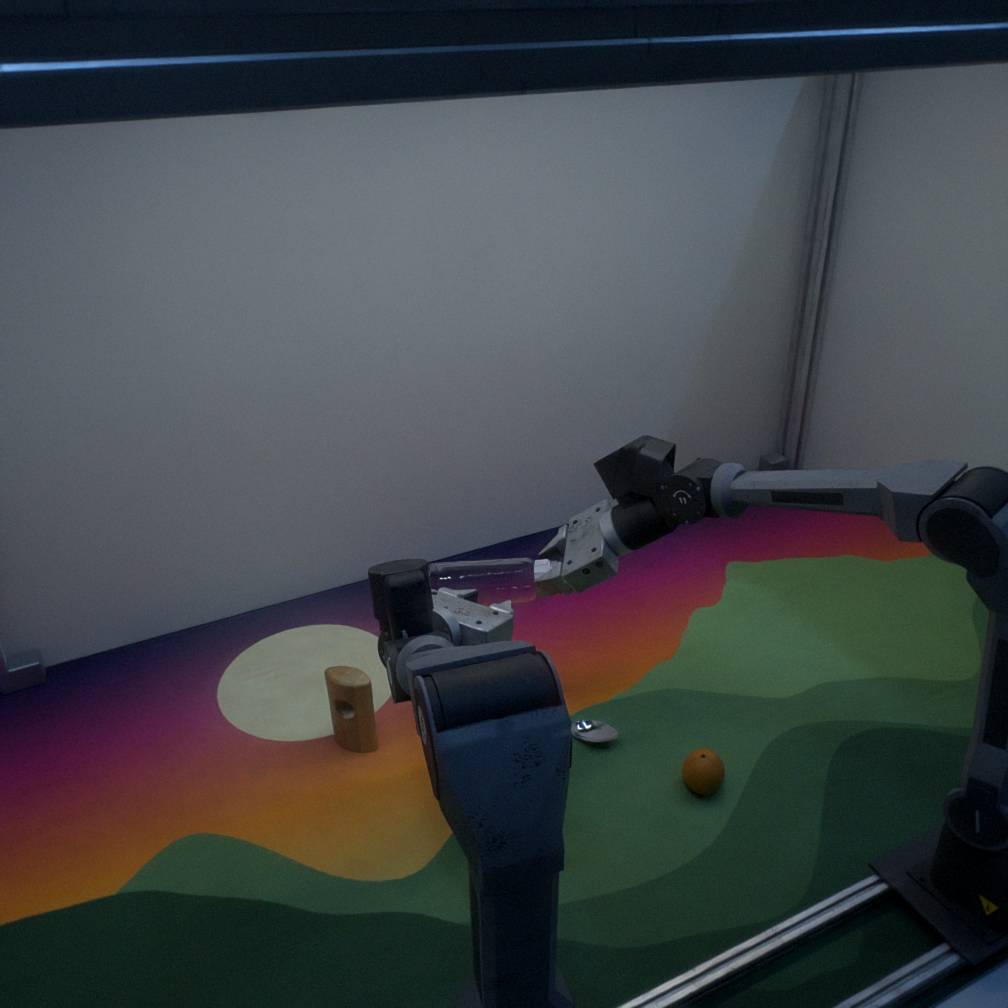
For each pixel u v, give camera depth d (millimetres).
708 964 846
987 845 826
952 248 1361
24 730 1172
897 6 356
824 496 834
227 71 254
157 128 1061
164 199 1096
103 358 1143
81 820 1039
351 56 266
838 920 898
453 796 514
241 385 1237
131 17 240
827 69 343
